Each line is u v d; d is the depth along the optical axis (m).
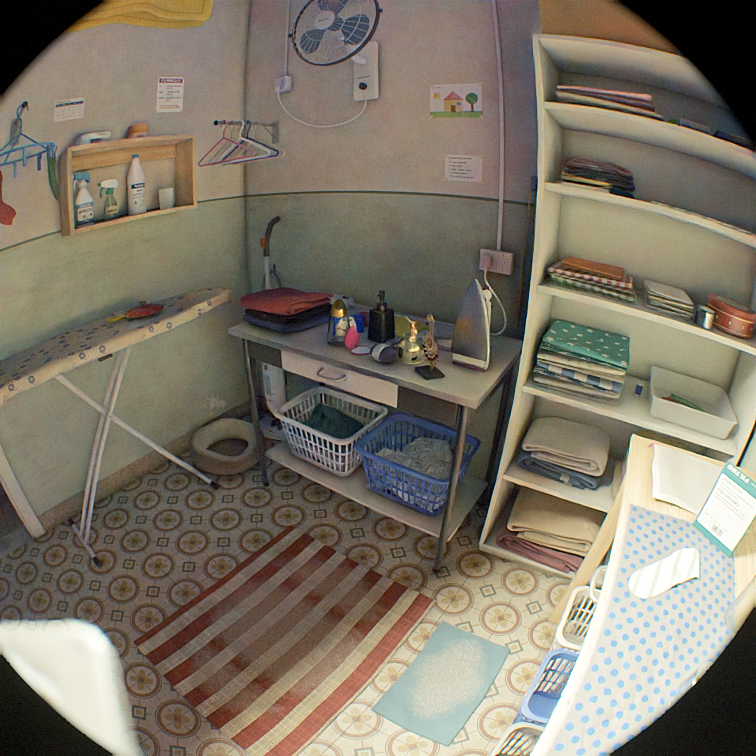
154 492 1.832
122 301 1.644
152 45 1.219
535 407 1.527
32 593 1.103
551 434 1.326
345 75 1.438
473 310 1.158
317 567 1.489
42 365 1.073
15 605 1.007
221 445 2.215
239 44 1.590
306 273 1.987
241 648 1.121
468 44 1.106
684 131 0.620
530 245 1.332
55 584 1.192
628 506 0.667
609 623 0.441
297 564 1.499
